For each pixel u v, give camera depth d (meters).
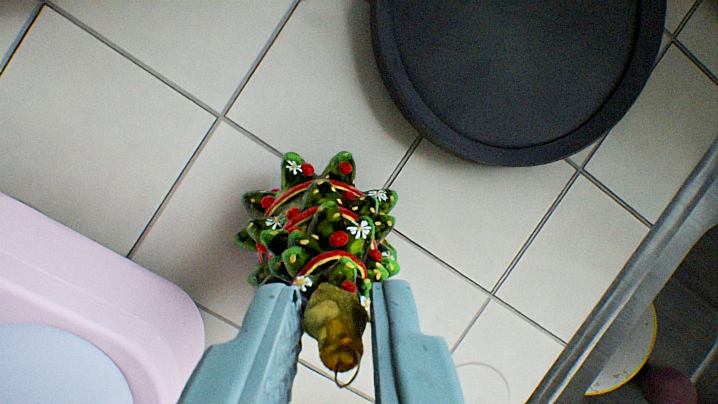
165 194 0.220
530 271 0.262
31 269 0.152
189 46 0.210
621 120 0.254
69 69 0.204
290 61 0.219
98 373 0.142
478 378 0.268
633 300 0.274
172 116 0.215
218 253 0.230
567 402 0.279
